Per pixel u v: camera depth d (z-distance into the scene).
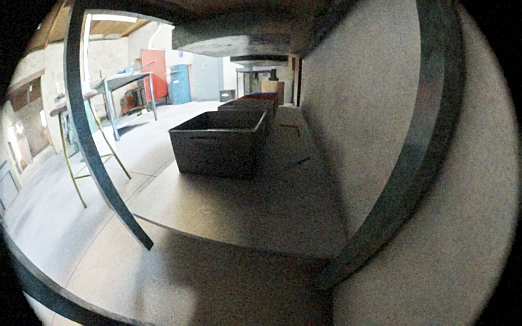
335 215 0.368
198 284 0.354
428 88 0.070
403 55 0.125
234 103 1.037
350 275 0.272
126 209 0.333
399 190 0.130
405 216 0.137
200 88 3.442
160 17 0.261
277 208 0.396
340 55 0.416
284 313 0.291
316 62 0.834
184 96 3.631
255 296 0.337
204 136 0.427
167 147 1.174
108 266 0.310
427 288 0.064
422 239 0.108
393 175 0.145
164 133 1.519
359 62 0.292
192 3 0.273
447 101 0.054
